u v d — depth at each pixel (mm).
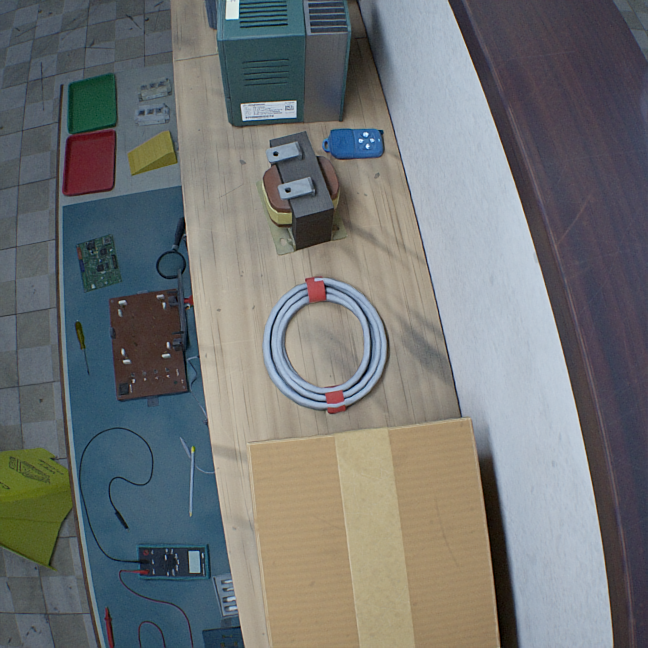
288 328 713
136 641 1479
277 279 730
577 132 420
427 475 542
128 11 3096
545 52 442
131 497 1599
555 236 393
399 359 707
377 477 540
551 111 424
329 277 733
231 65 674
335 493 535
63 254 1799
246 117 769
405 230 755
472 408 655
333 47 663
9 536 1787
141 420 1663
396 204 765
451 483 540
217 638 1468
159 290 1775
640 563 331
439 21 555
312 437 549
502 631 618
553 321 434
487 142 503
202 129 789
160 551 1524
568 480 436
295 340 709
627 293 383
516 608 569
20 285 2607
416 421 686
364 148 774
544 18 454
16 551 1856
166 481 1617
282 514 528
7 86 2935
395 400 693
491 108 449
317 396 677
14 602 2194
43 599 2210
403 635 498
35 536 2001
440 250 691
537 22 451
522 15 453
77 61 2984
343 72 706
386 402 692
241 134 788
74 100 1967
